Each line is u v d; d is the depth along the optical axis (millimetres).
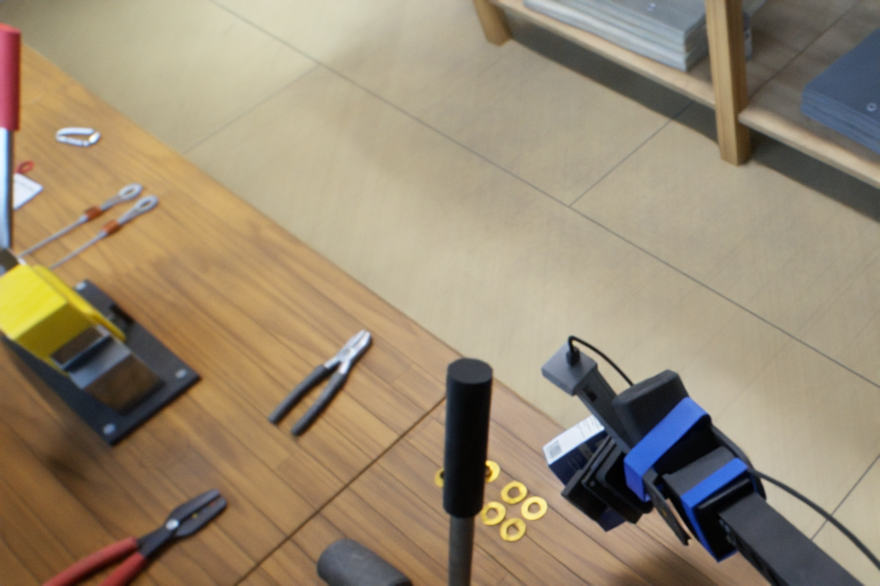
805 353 2193
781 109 2404
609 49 2590
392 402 1092
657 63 2542
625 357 2220
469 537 549
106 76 2979
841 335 2215
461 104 2787
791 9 2639
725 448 650
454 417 478
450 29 3001
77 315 977
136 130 1404
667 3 2453
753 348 2211
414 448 1055
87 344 1033
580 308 2314
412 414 1081
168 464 1064
